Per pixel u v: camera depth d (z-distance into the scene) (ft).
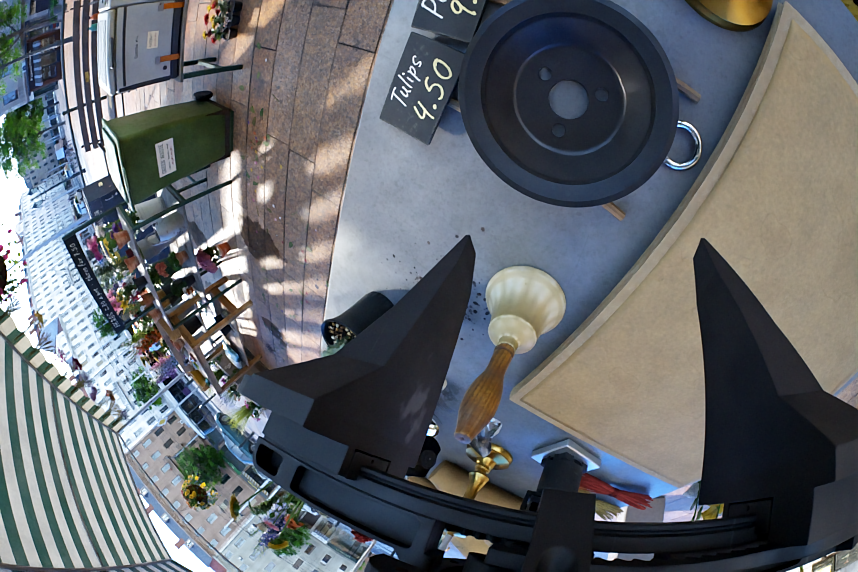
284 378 0.208
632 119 0.534
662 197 0.611
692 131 0.480
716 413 0.180
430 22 0.630
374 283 1.289
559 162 0.669
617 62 0.490
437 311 0.298
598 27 0.444
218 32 4.015
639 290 0.700
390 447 0.261
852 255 0.248
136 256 5.315
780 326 0.474
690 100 0.461
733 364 0.165
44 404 3.506
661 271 0.644
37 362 3.723
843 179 0.221
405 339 0.258
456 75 0.683
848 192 0.218
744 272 0.507
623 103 0.544
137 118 3.907
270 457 0.269
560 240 0.816
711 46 0.361
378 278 1.261
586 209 0.735
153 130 3.843
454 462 1.864
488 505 0.174
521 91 0.648
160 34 2.804
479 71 0.580
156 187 4.519
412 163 0.922
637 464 1.002
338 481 0.215
